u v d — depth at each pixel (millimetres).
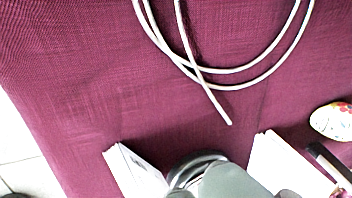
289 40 269
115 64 221
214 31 233
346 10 271
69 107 231
